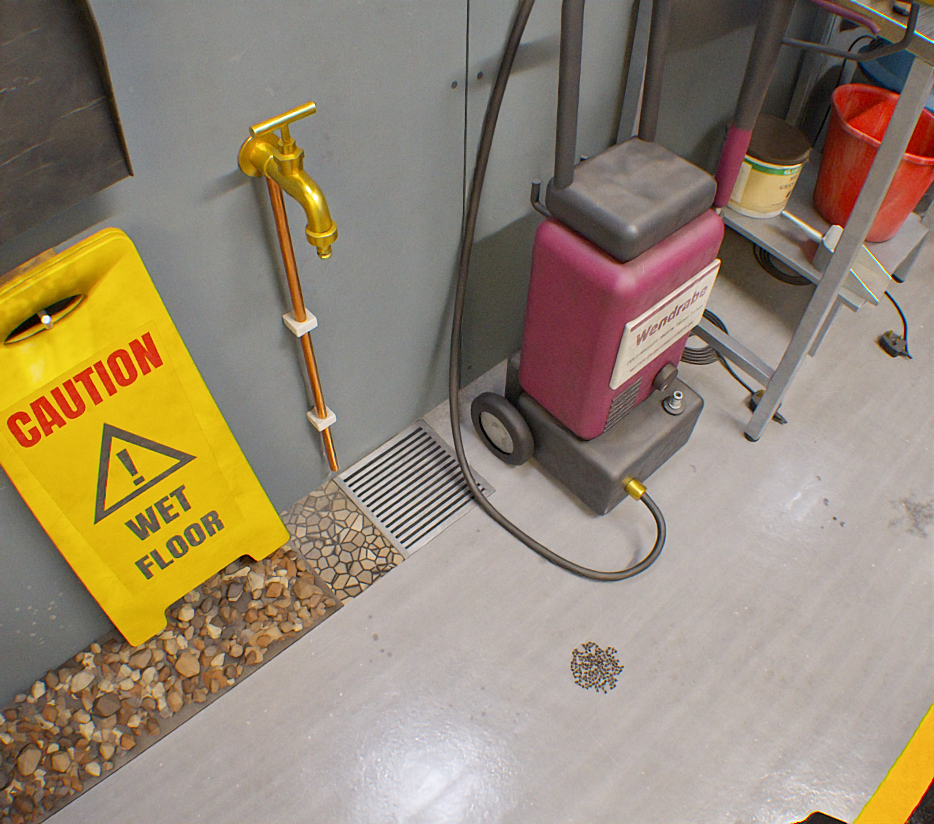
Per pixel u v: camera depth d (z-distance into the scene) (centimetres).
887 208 134.6
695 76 126.0
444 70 85.5
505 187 109.6
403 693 106.0
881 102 139.5
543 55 95.5
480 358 138.2
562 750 101.1
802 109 160.3
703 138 143.9
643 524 123.8
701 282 99.9
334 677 107.2
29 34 46.3
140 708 101.5
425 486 127.2
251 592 114.5
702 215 95.6
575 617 113.7
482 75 90.2
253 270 85.7
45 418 68.5
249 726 102.0
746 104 85.7
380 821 94.5
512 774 98.9
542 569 118.6
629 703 105.3
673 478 129.4
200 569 102.2
